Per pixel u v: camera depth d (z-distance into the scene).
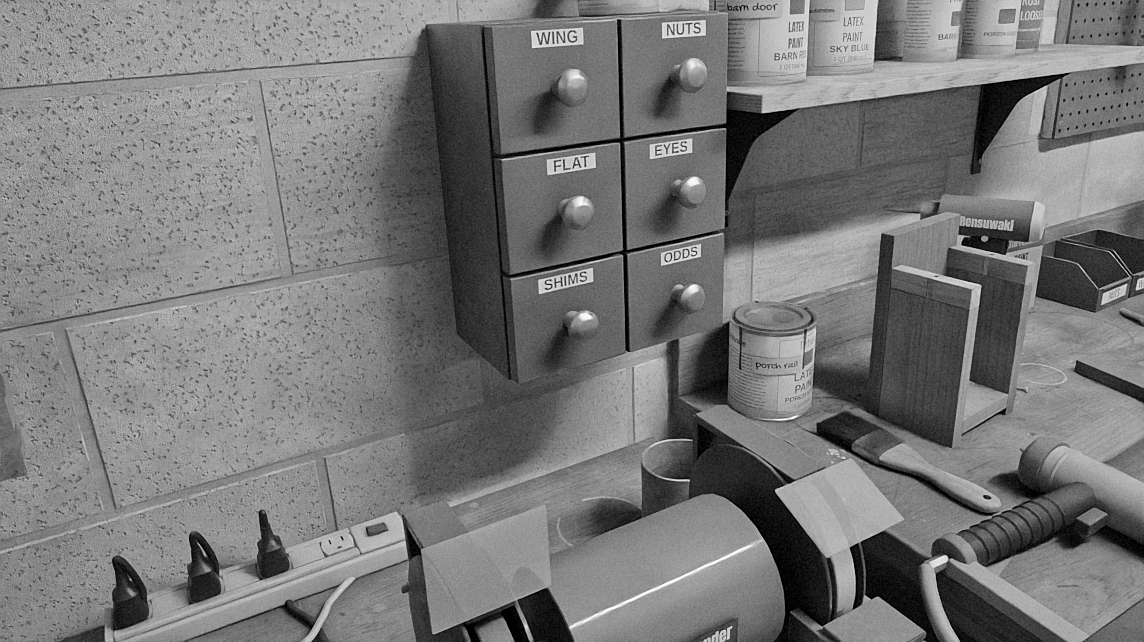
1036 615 0.651
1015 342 0.968
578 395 1.030
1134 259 1.428
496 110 0.697
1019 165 1.370
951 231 1.006
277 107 0.759
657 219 0.813
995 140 1.318
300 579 0.821
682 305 0.825
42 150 0.674
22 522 0.746
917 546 0.775
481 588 0.510
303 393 0.848
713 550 0.587
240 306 0.791
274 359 0.822
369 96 0.798
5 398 0.687
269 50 0.741
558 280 0.773
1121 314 1.286
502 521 0.942
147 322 0.752
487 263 0.784
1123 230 1.562
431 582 0.531
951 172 1.283
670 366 1.096
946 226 0.996
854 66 0.929
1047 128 1.361
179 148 0.726
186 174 0.734
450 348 0.920
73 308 0.718
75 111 0.678
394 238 0.851
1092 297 1.294
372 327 0.866
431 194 0.858
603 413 1.059
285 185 0.782
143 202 0.723
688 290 0.822
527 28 0.688
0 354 0.700
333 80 0.777
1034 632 0.651
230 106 0.737
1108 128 1.476
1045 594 0.706
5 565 0.748
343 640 0.773
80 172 0.693
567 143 0.738
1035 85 1.192
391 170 0.830
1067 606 0.691
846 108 1.128
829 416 1.020
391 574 0.861
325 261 0.821
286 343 0.824
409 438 0.925
